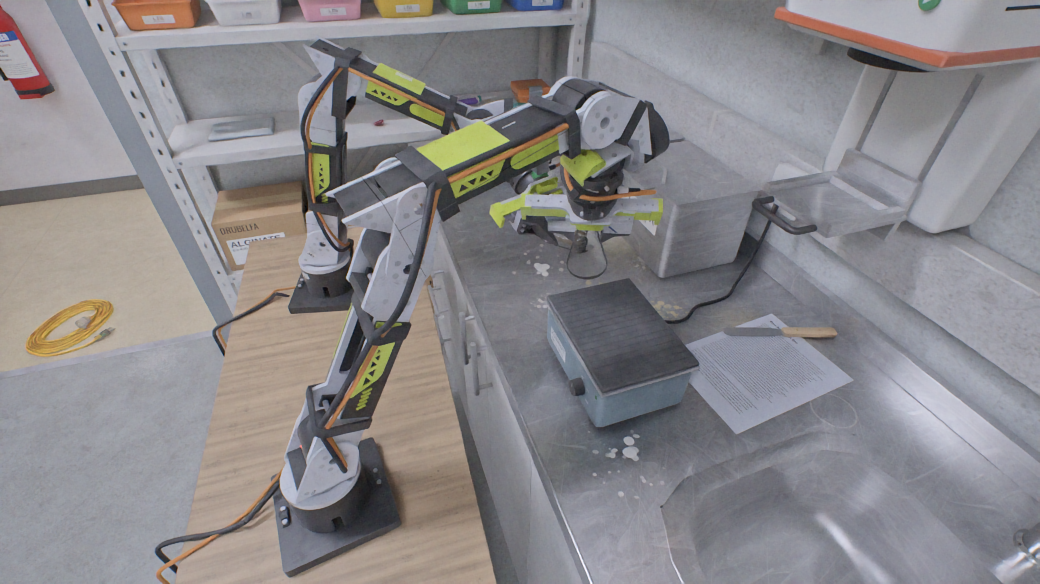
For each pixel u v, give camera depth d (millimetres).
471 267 1028
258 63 1533
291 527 632
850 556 734
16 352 2016
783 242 1000
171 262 2502
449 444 747
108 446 1696
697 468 684
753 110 1003
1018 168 619
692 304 952
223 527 645
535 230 787
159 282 2379
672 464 688
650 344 717
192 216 1478
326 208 857
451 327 1572
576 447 705
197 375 1944
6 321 2152
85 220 2785
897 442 723
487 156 440
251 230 1553
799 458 705
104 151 2898
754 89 989
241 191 1658
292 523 636
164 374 1944
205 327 2150
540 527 879
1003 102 549
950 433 737
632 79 1310
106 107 1461
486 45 1731
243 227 1539
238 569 606
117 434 1733
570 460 689
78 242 2619
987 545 610
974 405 716
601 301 790
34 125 2714
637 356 698
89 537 1464
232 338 907
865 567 720
